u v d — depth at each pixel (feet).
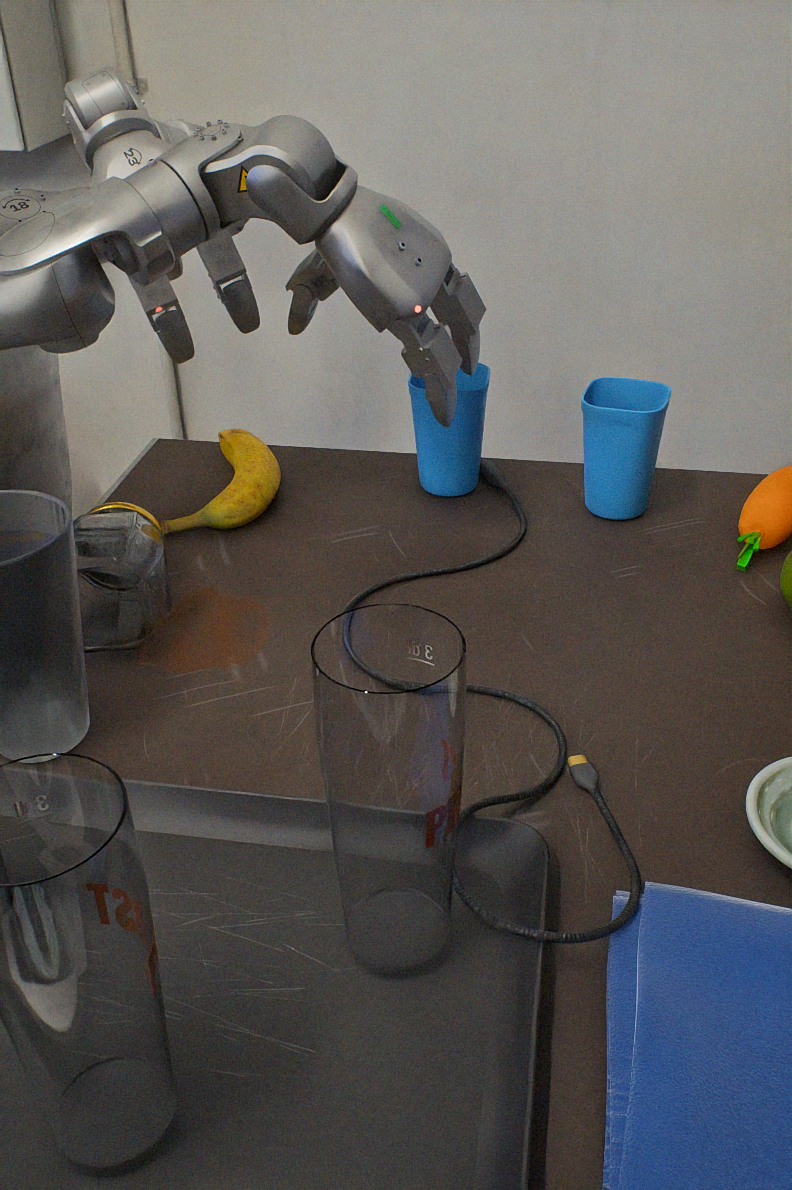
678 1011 1.559
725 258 3.990
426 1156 1.429
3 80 3.698
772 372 4.184
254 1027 1.598
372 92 3.909
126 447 4.919
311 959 1.697
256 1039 1.582
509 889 1.800
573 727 2.166
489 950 1.703
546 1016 1.616
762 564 2.660
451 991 1.641
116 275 4.477
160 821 1.947
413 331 2.395
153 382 4.713
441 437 2.868
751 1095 1.464
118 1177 1.416
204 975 1.678
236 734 2.176
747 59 3.633
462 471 2.929
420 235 2.420
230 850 1.895
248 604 2.571
